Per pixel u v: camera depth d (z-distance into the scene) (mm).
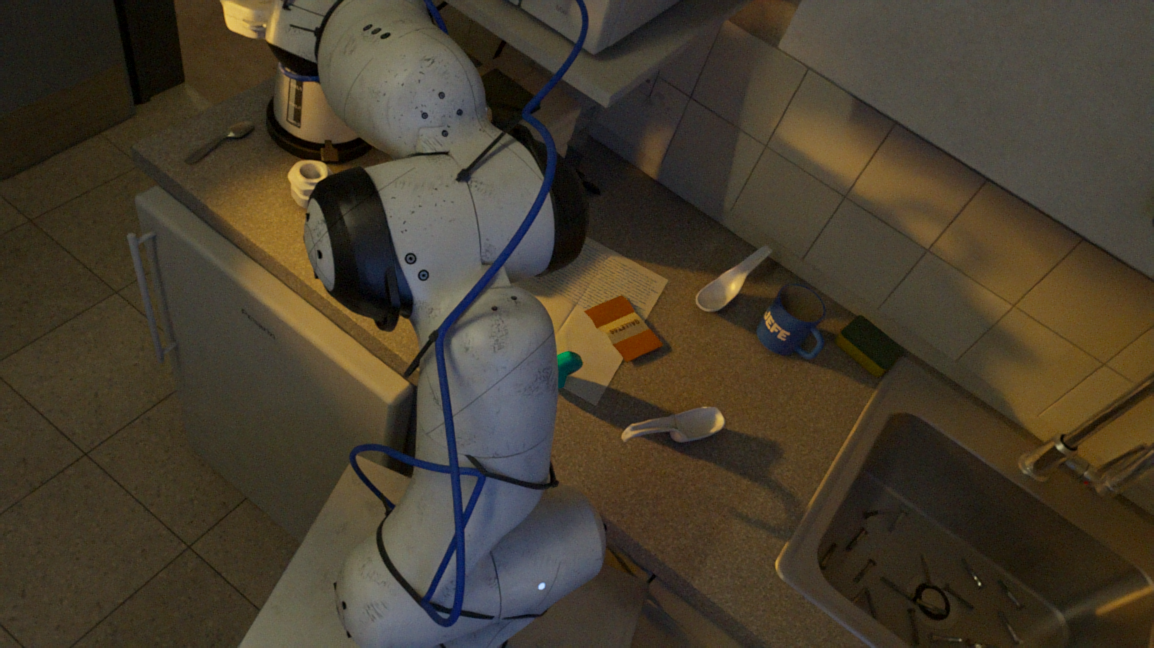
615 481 1148
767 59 1286
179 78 2660
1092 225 845
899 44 852
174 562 1819
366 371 1229
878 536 1408
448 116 626
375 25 651
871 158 1284
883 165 1276
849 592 1331
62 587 1736
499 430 613
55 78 2239
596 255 1394
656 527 1122
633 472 1164
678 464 1190
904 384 1390
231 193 1282
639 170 1552
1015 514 1356
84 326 2097
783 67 1278
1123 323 1205
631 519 1120
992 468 1334
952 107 857
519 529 758
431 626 715
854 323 1404
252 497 1867
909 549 1408
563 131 1244
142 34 2446
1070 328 1255
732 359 1332
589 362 1257
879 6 842
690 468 1191
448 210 596
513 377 595
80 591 1740
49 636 1678
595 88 963
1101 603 1340
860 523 1415
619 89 969
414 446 1419
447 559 657
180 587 1792
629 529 1110
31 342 2037
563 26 969
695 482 1179
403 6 702
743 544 1139
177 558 1825
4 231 2201
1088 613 1359
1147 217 812
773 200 1425
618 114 1509
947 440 1353
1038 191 856
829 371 1369
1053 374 1313
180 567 1815
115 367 2052
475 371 588
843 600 1123
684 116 1431
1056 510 1312
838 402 1334
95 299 2149
